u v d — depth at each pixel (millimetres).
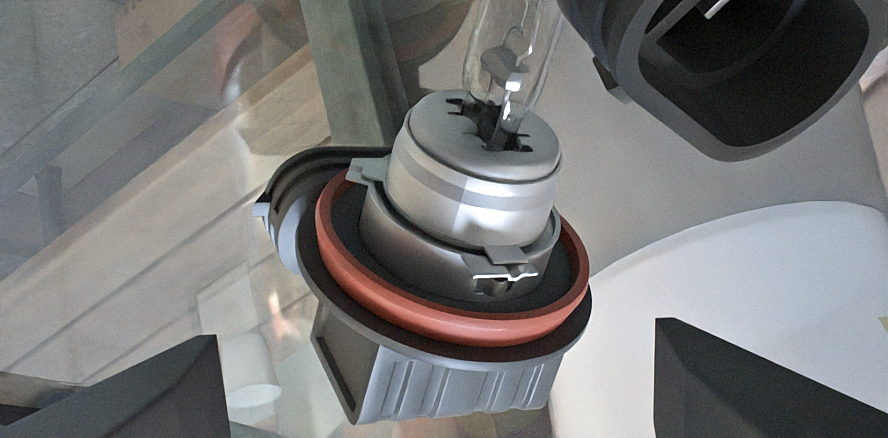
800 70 90
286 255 156
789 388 87
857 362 188
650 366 197
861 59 87
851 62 87
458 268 131
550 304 134
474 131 133
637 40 74
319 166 155
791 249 199
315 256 138
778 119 89
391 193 135
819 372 187
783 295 194
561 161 136
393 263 134
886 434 77
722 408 85
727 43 92
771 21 91
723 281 197
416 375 136
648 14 73
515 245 133
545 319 132
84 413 88
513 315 131
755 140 88
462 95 139
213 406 108
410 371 135
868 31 85
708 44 92
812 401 84
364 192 145
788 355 189
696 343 100
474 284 132
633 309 202
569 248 145
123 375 98
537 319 132
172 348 106
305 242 140
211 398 107
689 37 93
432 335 130
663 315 199
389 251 134
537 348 134
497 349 132
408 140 132
